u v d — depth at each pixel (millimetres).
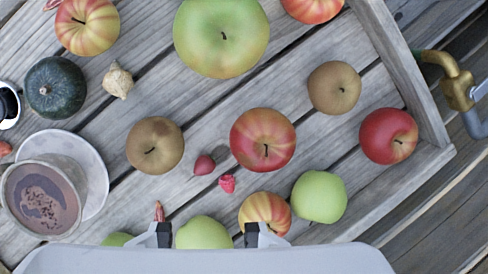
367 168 420
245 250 166
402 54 327
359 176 421
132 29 329
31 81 283
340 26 359
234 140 329
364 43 369
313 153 402
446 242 349
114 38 295
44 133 330
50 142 341
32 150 339
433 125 360
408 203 448
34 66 288
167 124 326
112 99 950
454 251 331
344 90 317
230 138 338
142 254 156
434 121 357
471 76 317
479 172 392
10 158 348
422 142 413
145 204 390
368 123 358
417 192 452
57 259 143
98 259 148
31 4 303
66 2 257
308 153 401
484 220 331
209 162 364
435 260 341
